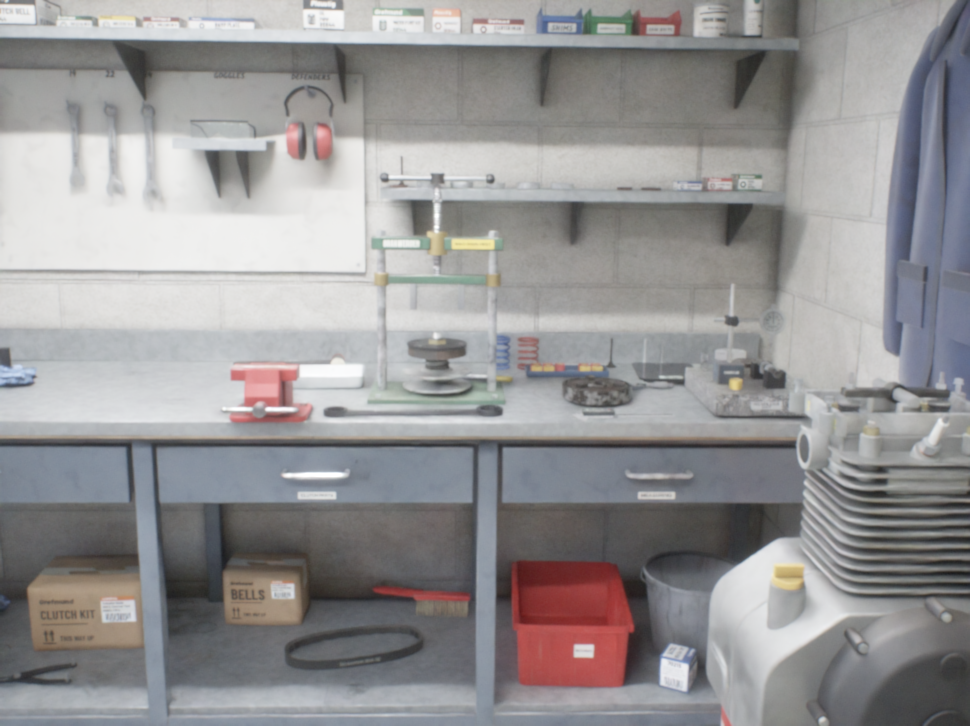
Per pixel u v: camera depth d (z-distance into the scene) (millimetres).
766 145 2725
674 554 2714
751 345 2819
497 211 2736
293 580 2711
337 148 2676
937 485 982
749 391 2225
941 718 938
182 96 2635
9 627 2704
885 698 938
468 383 2405
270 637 2665
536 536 2933
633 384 2504
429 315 2788
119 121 2642
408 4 2619
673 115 2700
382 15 2467
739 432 2176
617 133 2705
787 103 2704
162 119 2645
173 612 2806
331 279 2758
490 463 2213
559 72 2667
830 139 2413
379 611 2828
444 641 2655
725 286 2804
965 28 1561
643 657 2581
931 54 1613
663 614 2529
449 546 2930
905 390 1048
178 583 2924
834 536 1050
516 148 2703
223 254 2722
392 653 2544
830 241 2417
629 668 2523
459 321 2794
